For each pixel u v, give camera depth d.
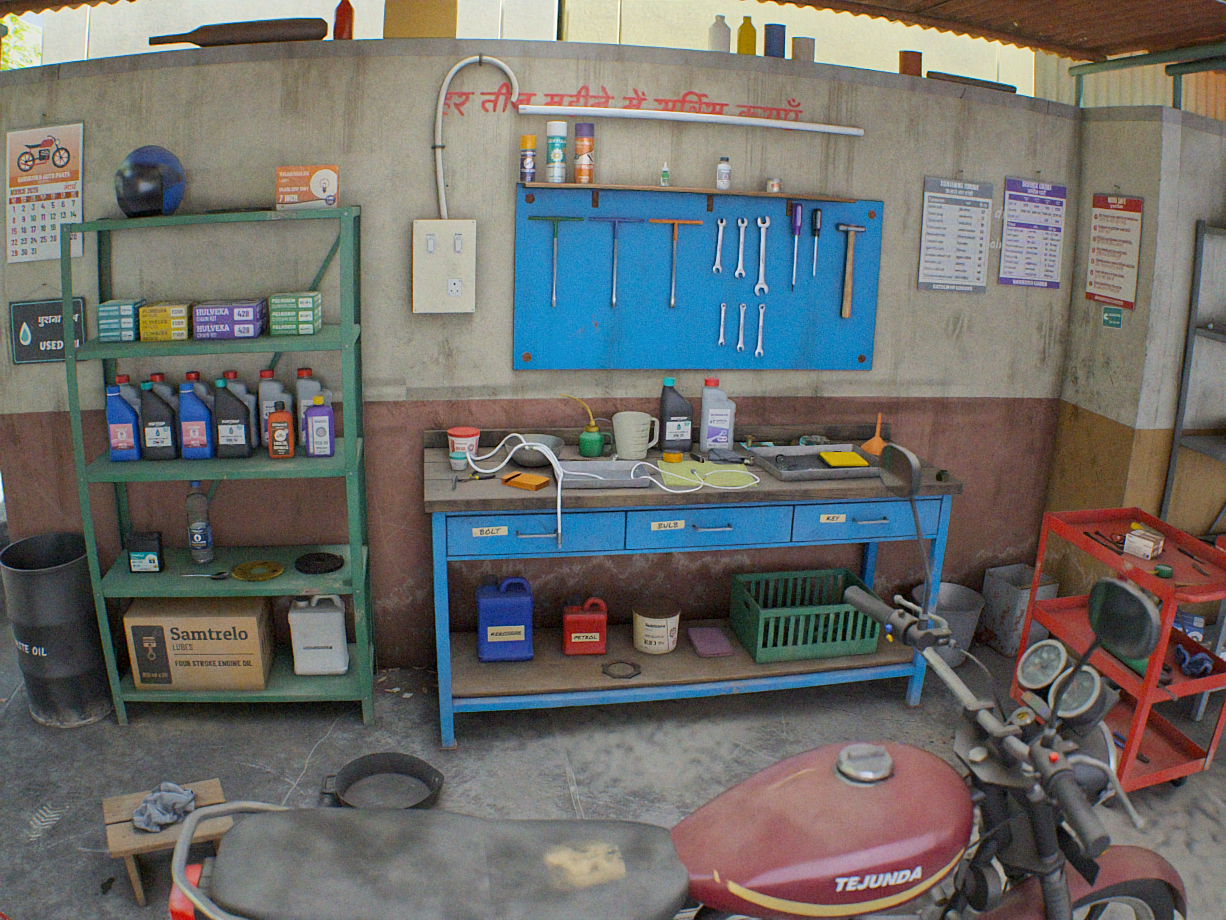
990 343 3.515
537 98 2.948
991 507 3.721
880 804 1.225
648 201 3.098
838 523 2.968
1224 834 2.383
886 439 3.512
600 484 2.816
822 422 3.463
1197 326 3.122
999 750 1.290
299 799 2.588
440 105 2.872
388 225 2.970
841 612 3.183
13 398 2.842
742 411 3.388
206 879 1.151
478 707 2.903
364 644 2.935
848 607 3.179
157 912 2.034
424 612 3.361
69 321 2.473
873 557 3.586
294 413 3.075
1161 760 2.640
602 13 3.155
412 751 2.889
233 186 2.828
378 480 3.196
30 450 2.904
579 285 3.132
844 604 3.178
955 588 3.674
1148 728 2.834
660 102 3.026
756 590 3.601
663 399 3.174
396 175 2.930
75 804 2.395
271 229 2.894
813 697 3.310
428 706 3.161
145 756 2.693
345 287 2.626
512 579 3.102
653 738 3.034
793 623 3.156
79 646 2.767
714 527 2.885
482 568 3.359
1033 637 3.609
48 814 2.324
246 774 2.677
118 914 1.997
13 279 2.735
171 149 2.747
